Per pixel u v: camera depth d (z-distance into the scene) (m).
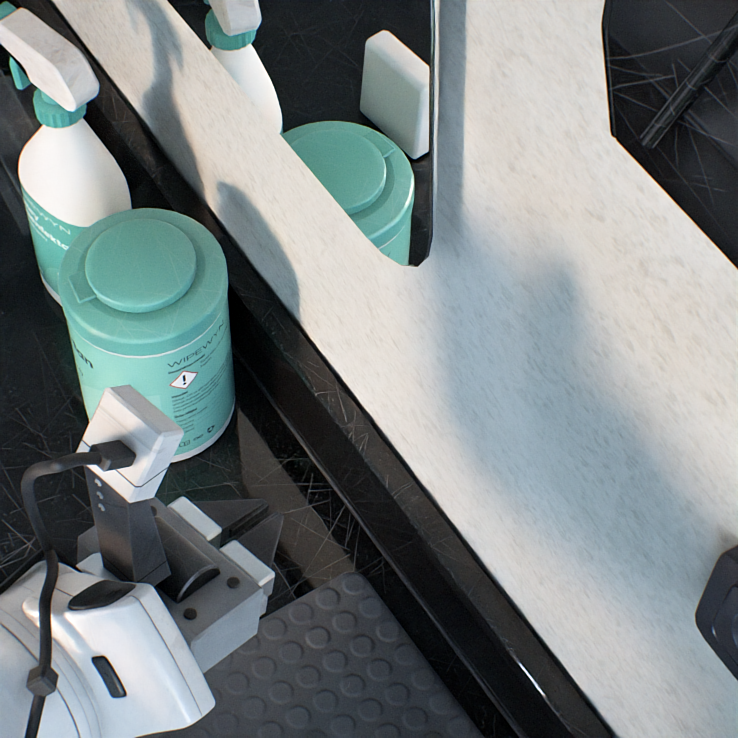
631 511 0.867
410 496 1.120
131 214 1.150
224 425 1.237
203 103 1.157
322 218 1.061
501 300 0.887
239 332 1.253
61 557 0.793
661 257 0.723
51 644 0.732
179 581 0.797
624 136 0.492
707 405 0.747
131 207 1.221
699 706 0.903
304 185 1.061
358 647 1.149
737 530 0.775
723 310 0.699
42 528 0.768
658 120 0.448
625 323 0.780
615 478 0.866
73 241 1.140
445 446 1.059
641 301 0.757
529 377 0.901
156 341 1.098
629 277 0.756
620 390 0.816
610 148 0.718
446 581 1.104
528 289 0.853
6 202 1.360
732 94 0.417
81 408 1.254
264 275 1.217
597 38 0.684
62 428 1.244
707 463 0.772
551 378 0.878
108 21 1.262
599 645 0.989
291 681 1.135
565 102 0.732
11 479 1.220
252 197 1.160
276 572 1.183
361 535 1.200
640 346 0.777
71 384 1.265
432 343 0.999
